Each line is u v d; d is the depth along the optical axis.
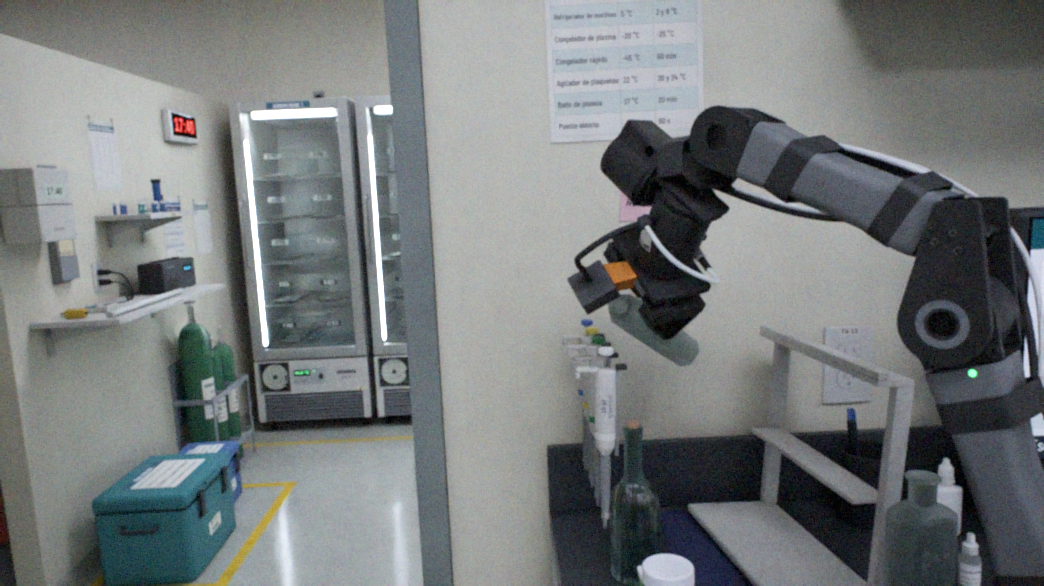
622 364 0.834
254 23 4.758
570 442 1.101
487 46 1.013
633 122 0.761
